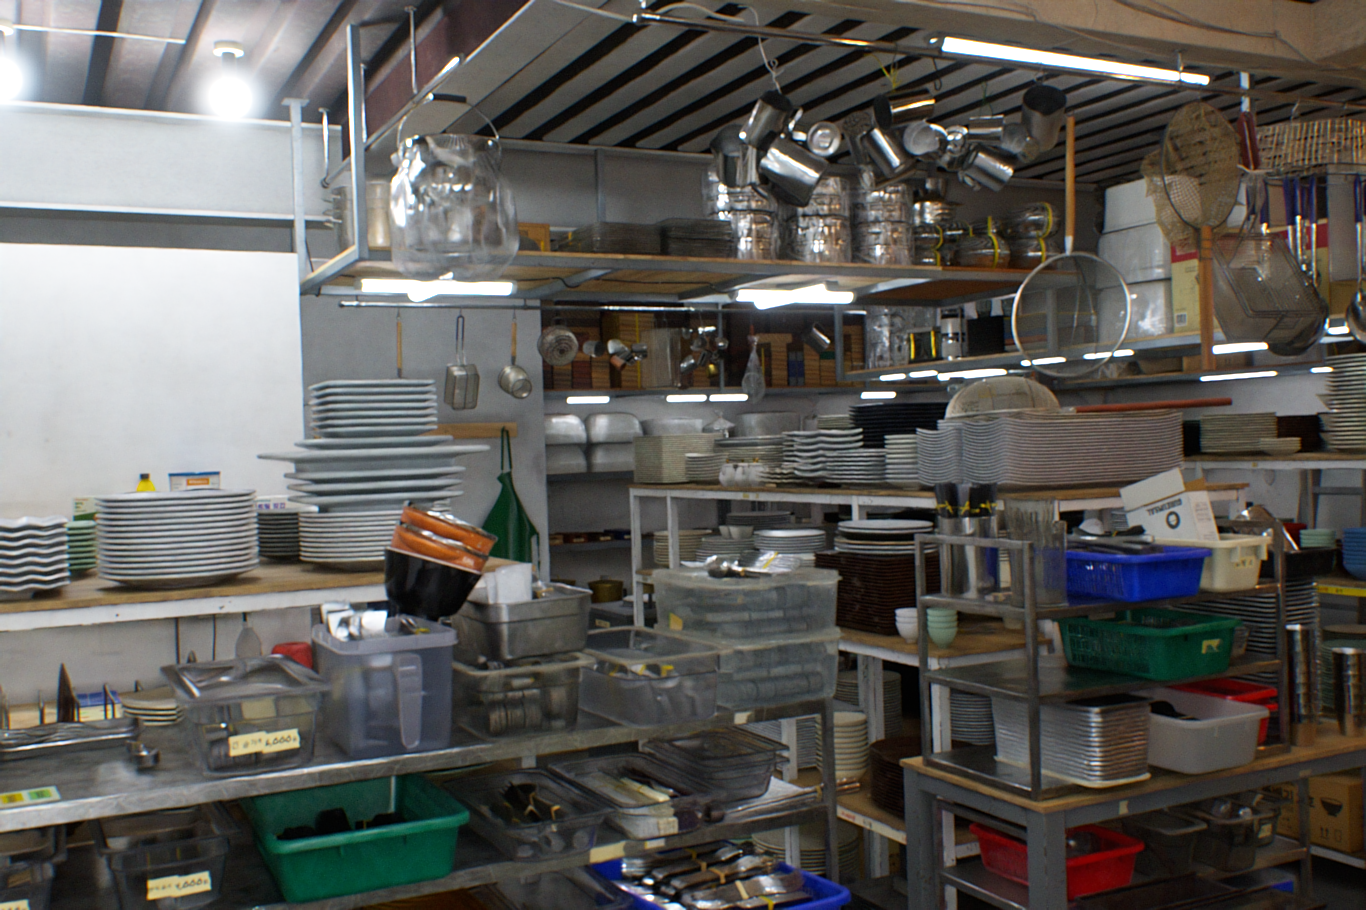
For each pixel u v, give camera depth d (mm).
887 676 4103
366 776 1801
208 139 4738
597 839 1984
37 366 3930
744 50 4147
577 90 4494
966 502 2696
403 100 4093
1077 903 2349
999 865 2748
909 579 3285
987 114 5030
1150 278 4763
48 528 2262
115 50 3993
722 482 4643
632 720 1966
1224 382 7710
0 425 3885
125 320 4040
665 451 5079
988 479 3355
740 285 4672
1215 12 3658
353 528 2355
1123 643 2640
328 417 2403
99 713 3692
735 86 4594
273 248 6714
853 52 4287
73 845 2070
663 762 2454
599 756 5698
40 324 3935
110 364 4020
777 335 8569
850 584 3383
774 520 5260
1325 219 4485
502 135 5095
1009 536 3473
